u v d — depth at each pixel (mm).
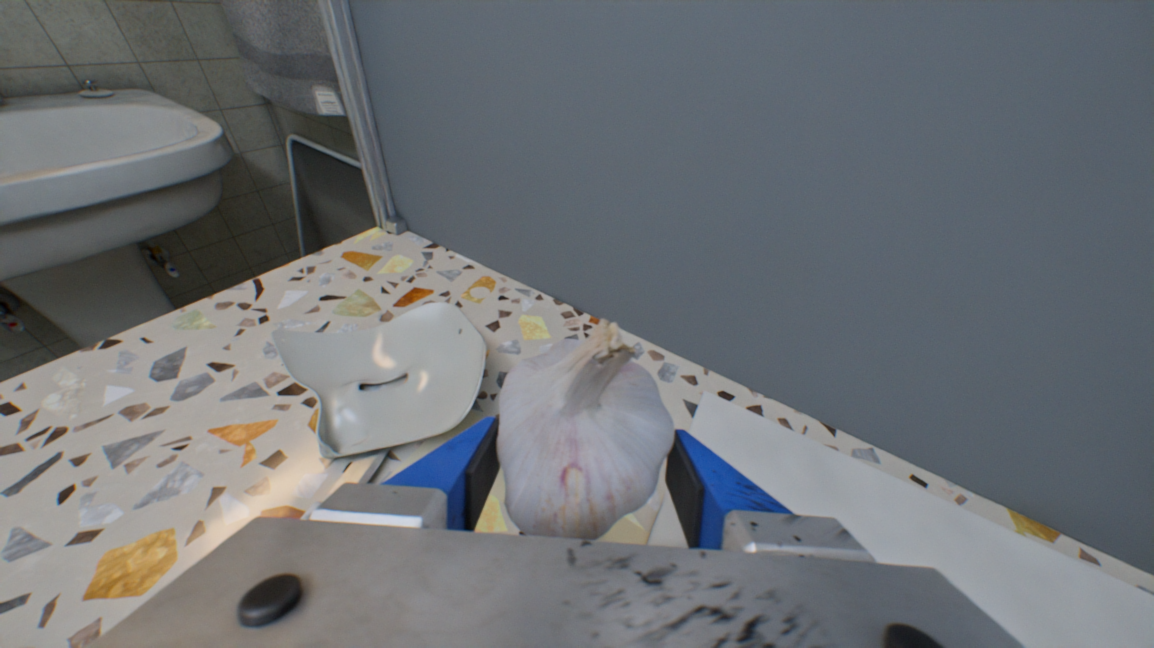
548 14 285
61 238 572
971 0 183
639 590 52
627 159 311
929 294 251
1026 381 249
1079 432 248
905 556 259
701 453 108
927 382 280
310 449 281
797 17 216
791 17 218
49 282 700
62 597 207
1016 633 232
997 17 181
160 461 265
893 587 55
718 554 59
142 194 621
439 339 340
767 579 55
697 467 100
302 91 791
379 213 504
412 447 289
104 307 778
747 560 58
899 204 236
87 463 260
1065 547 279
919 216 234
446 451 101
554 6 280
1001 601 244
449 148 407
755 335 332
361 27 384
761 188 271
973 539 272
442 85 369
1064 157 193
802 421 342
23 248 547
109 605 207
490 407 323
